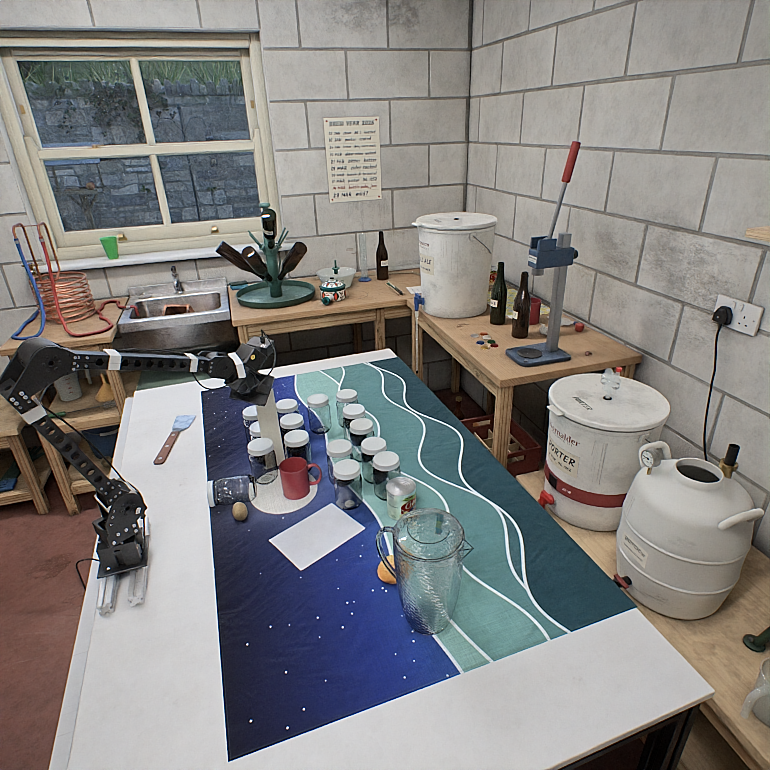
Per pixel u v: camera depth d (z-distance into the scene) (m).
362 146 2.813
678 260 1.709
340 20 2.545
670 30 1.601
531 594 1.188
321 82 2.632
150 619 1.160
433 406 1.985
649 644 1.069
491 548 1.319
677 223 1.690
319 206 2.881
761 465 1.541
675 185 1.674
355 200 2.921
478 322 2.257
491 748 0.901
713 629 1.332
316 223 2.918
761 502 1.561
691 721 1.026
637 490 1.347
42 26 2.232
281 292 2.666
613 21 1.812
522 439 2.510
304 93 2.629
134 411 2.023
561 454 1.617
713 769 1.384
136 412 2.016
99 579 1.272
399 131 2.842
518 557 1.289
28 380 0.989
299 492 1.503
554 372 1.808
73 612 2.045
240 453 1.738
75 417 2.426
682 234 1.678
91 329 2.325
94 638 1.121
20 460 2.434
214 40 2.498
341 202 2.907
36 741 1.614
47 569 2.251
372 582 1.233
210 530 1.411
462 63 2.793
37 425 1.045
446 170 3.008
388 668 1.037
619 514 1.624
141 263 2.693
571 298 2.289
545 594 1.187
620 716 0.942
